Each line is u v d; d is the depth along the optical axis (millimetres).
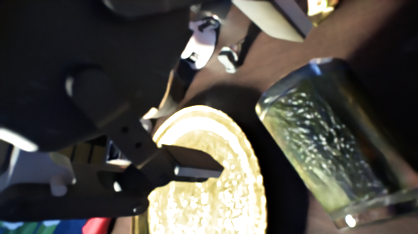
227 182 345
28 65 60
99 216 99
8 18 54
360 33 247
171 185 466
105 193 97
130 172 115
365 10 249
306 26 106
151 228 492
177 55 81
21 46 57
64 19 59
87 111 65
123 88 76
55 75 64
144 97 82
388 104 215
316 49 281
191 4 67
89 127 77
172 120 485
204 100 441
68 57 63
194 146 431
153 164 100
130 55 72
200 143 419
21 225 1920
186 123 450
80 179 98
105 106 67
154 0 59
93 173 106
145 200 109
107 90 65
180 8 72
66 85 64
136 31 69
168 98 474
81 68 61
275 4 91
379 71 226
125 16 58
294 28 103
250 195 308
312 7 273
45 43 59
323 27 281
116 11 56
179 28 75
